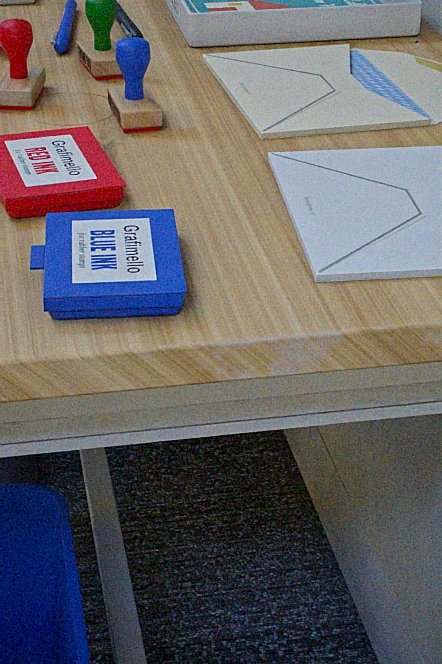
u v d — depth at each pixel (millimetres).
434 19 1212
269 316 710
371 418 854
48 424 810
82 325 700
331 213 816
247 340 689
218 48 1122
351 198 836
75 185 822
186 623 1611
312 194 842
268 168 891
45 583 1352
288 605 1641
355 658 1561
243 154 913
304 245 777
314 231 793
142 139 936
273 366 699
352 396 843
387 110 978
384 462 1498
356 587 1653
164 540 1750
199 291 735
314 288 739
